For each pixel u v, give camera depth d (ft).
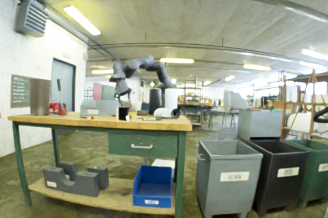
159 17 12.373
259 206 3.920
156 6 10.631
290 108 13.120
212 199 3.822
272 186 3.765
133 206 3.823
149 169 5.100
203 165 4.474
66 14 10.620
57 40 11.304
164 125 3.223
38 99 3.512
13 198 3.722
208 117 37.829
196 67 31.924
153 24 13.774
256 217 3.907
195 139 14.508
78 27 12.225
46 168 4.017
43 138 10.603
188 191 5.683
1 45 6.163
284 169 3.716
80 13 10.886
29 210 3.446
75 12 9.549
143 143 3.381
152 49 21.534
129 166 7.870
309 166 3.860
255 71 30.673
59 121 3.273
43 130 10.620
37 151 8.461
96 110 4.221
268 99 42.076
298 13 8.644
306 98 7.593
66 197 3.771
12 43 6.919
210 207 3.844
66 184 4.003
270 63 23.159
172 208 3.825
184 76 44.354
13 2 6.160
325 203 3.798
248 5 9.330
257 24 11.789
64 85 13.681
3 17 5.815
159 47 20.510
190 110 23.711
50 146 9.801
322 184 3.741
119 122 3.240
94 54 23.142
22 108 8.426
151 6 10.644
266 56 20.030
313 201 4.086
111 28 14.334
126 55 24.421
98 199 3.951
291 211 3.862
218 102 69.630
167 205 3.826
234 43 17.147
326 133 6.402
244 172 3.741
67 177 4.605
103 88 24.672
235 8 10.047
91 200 3.853
